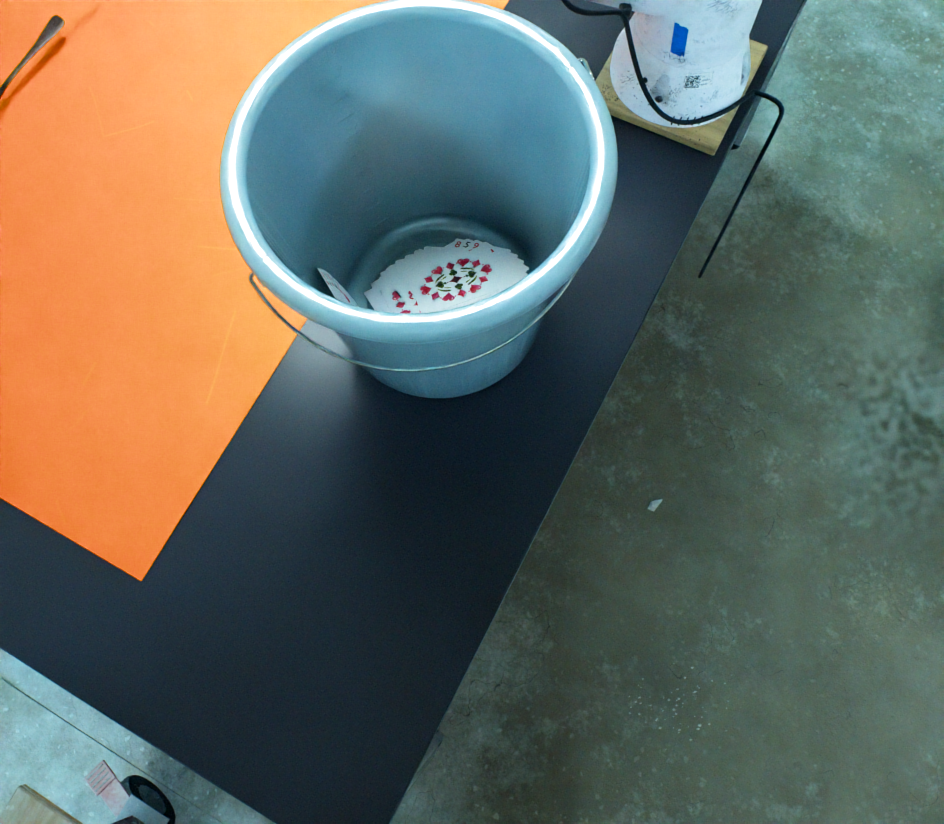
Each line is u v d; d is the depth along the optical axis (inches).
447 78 27.08
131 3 39.07
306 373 32.63
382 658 29.06
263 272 22.22
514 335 26.48
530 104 26.24
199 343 33.25
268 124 24.71
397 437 31.60
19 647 29.85
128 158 36.26
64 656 29.66
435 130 29.45
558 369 32.12
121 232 35.09
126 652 29.59
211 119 36.68
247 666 29.22
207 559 30.50
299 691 28.85
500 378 31.32
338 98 26.75
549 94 25.04
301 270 27.73
